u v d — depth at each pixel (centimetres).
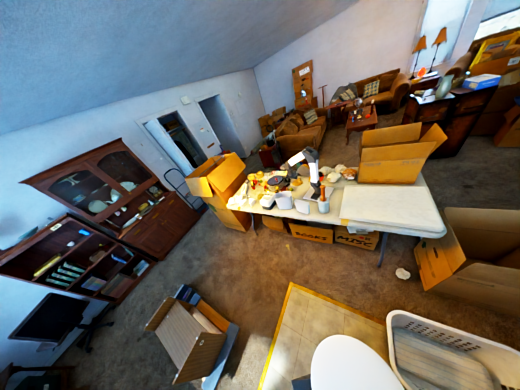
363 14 310.1
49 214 168.2
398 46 320.1
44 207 164.7
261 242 199.0
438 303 98.1
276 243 188.0
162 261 249.5
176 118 345.6
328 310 118.0
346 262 140.0
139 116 236.5
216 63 271.1
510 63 158.2
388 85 337.0
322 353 59.0
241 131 463.0
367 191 103.9
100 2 75.1
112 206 194.5
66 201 159.9
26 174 152.6
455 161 176.6
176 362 96.3
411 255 124.5
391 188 97.9
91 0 71.9
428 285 100.6
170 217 254.2
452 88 156.9
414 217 78.2
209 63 253.0
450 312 92.7
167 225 250.7
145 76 183.2
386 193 96.5
